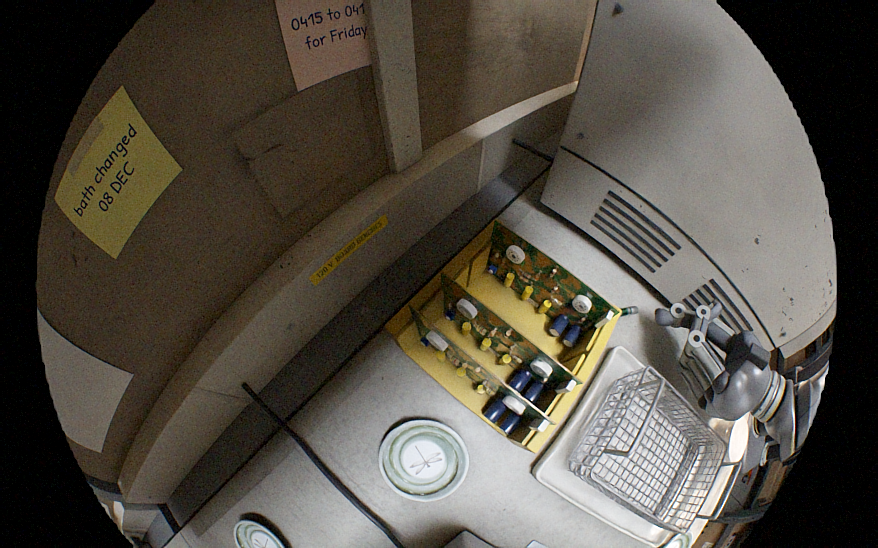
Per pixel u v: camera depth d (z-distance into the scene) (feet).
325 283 0.901
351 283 1.033
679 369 0.755
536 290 0.980
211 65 0.258
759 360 0.346
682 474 0.625
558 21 0.907
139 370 0.435
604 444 0.785
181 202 0.403
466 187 1.270
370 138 0.779
